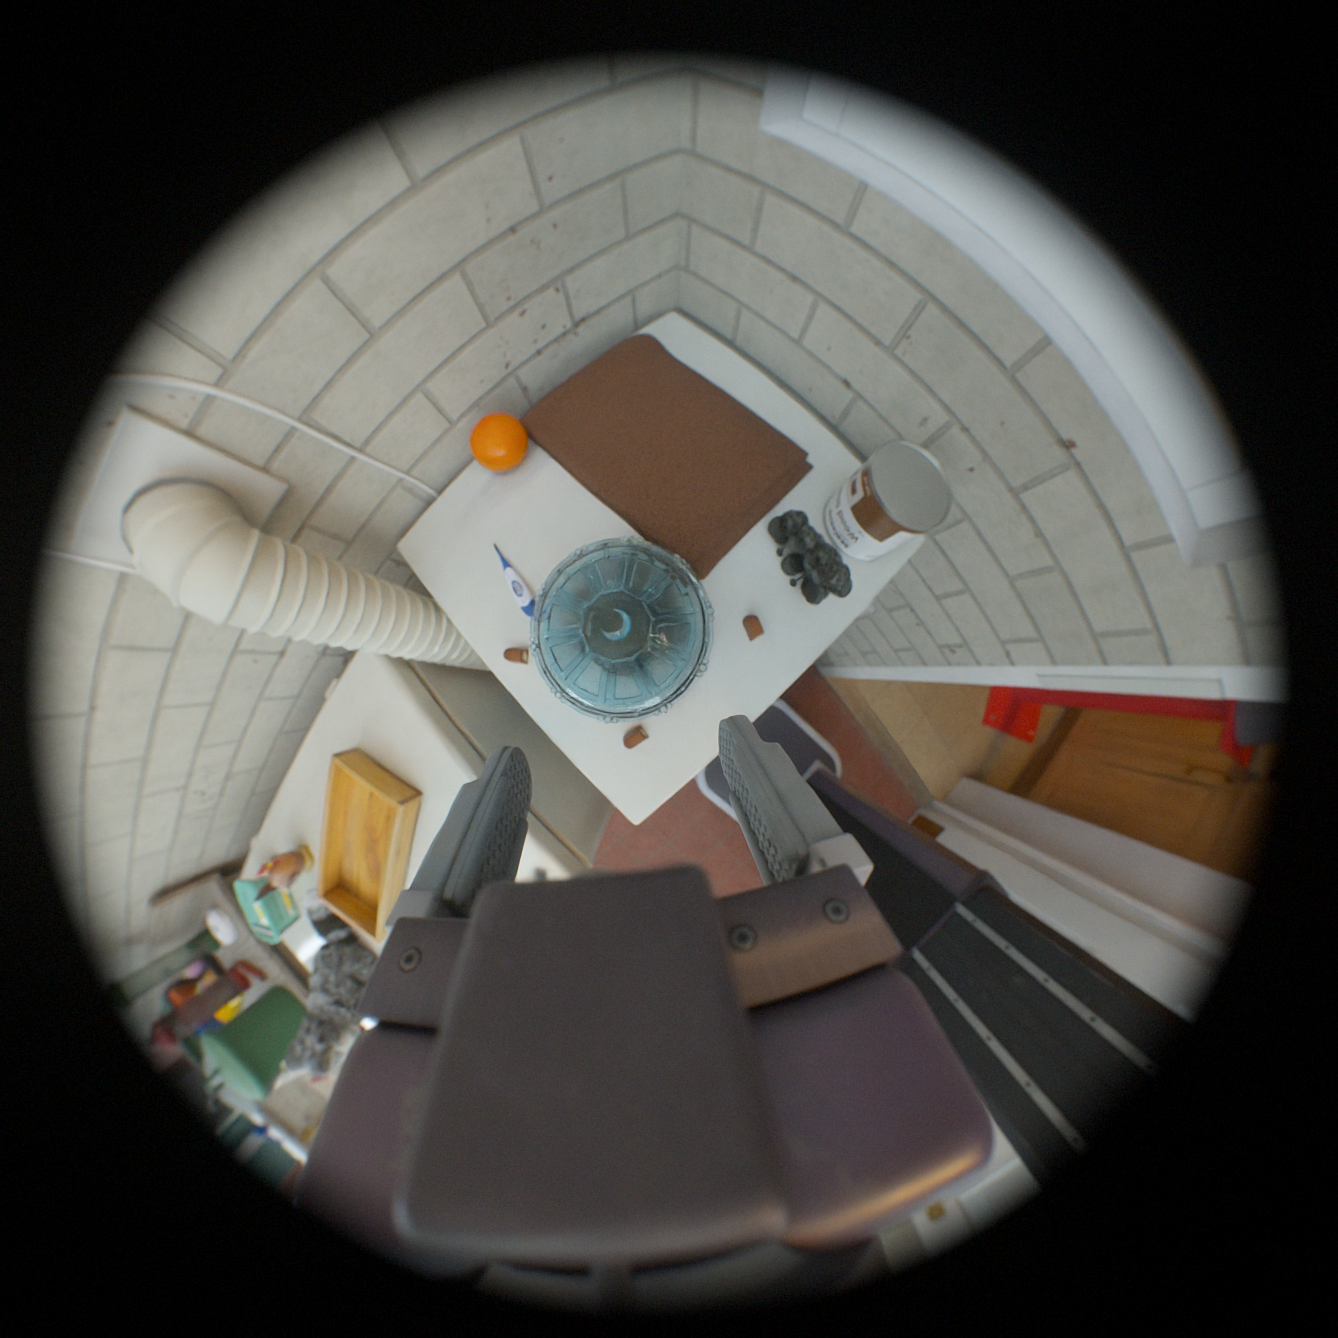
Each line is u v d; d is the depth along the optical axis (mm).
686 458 365
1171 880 354
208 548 144
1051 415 167
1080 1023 143
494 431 316
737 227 224
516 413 395
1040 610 308
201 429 129
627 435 365
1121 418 126
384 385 233
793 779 93
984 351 175
